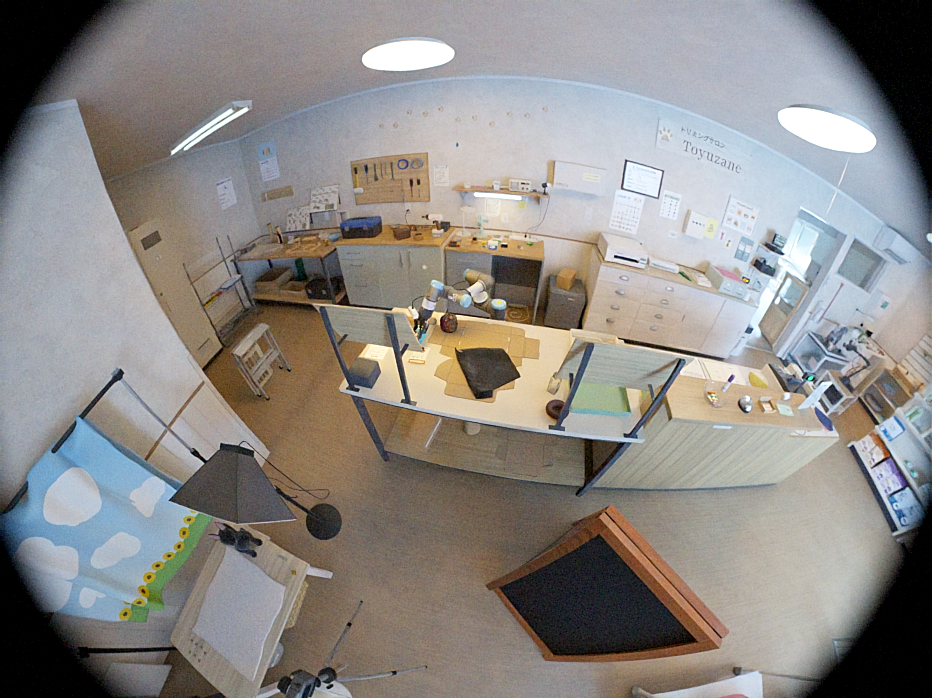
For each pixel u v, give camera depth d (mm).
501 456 1639
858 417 1261
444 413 1152
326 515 1436
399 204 2691
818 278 1543
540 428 1075
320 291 2980
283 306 3321
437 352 1418
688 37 400
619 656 472
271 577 839
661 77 874
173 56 313
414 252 2497
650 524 1301
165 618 546
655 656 369
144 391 785
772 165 1178
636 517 1361
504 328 1547
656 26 421
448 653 853
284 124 2149
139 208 1391
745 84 496
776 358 2324
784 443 872
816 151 609
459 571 1237
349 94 1886
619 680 601
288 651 735
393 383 1269
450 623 993
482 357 1368
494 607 1060
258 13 332
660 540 1200
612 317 2464
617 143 1755
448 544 1366
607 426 1054
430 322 1554
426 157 2271
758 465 1058
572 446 1665
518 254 2314
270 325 3008
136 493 578
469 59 1222
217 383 2272
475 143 2114
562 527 1400
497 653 845
